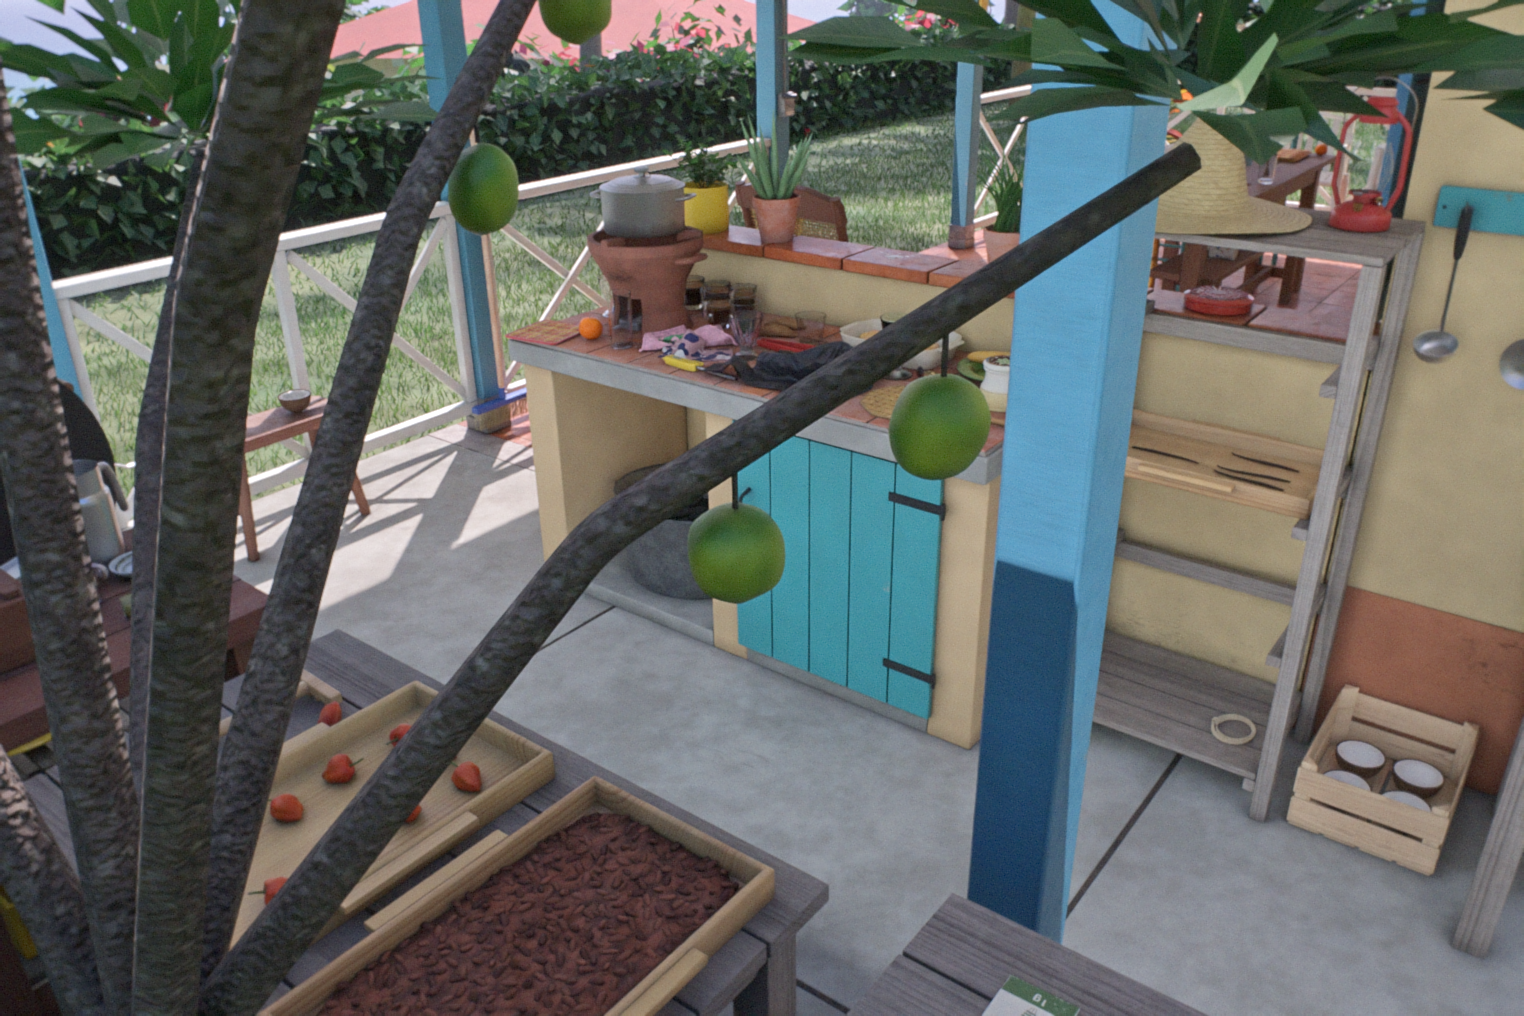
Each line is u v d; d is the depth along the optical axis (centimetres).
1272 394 266.5
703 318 344.5
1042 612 149.4
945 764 281.0
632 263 315.1
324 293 693.8
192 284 28.9
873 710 300.7
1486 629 254.8
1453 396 243.1
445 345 591.3
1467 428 243.5
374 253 64.5
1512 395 236.1
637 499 52.6
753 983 144.6
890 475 267.8
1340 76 39.2
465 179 67.5
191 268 28.5
